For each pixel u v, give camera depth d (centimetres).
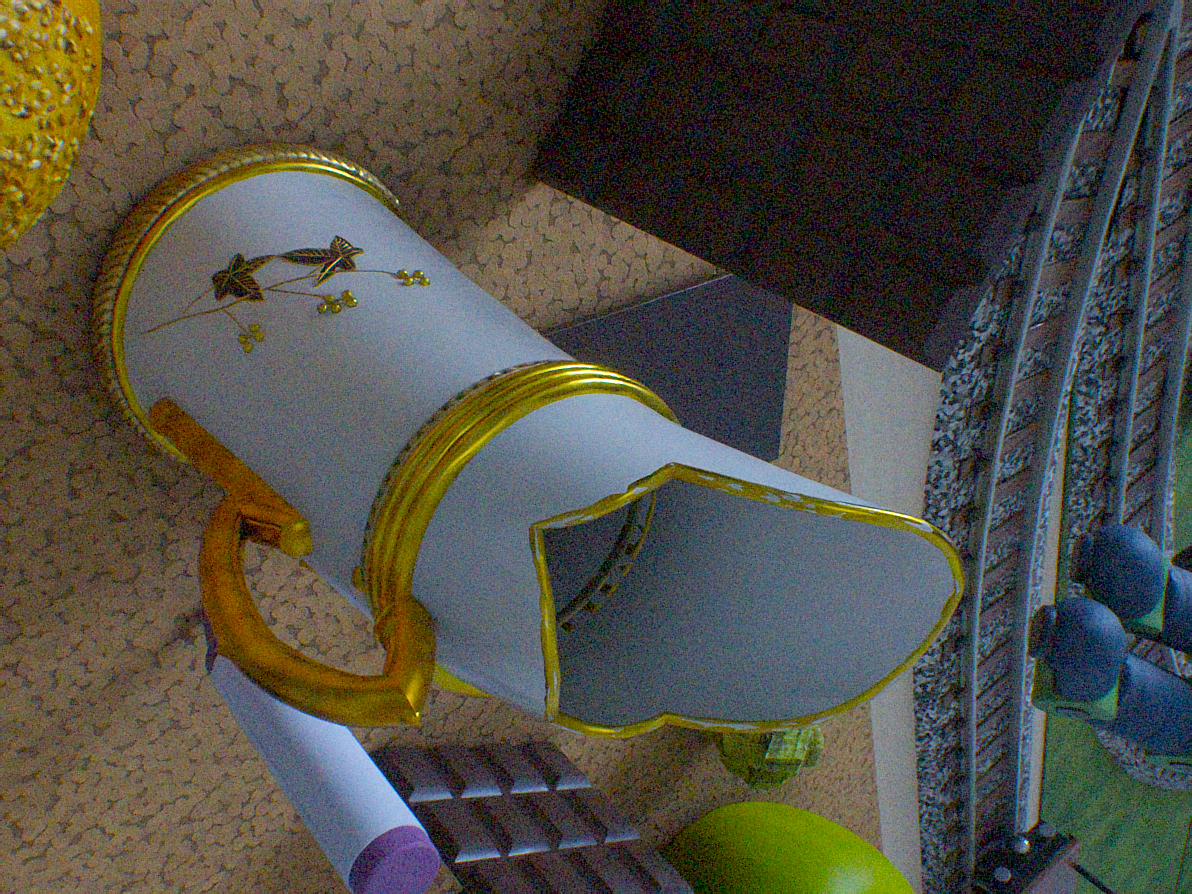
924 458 43.9
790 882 39.7
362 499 17.0
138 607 26.5
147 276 21.9
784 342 35.0
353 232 21.0
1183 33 40.8
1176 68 41.2
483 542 15.8
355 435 17.4
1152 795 81.0
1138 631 22.7
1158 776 78.7
